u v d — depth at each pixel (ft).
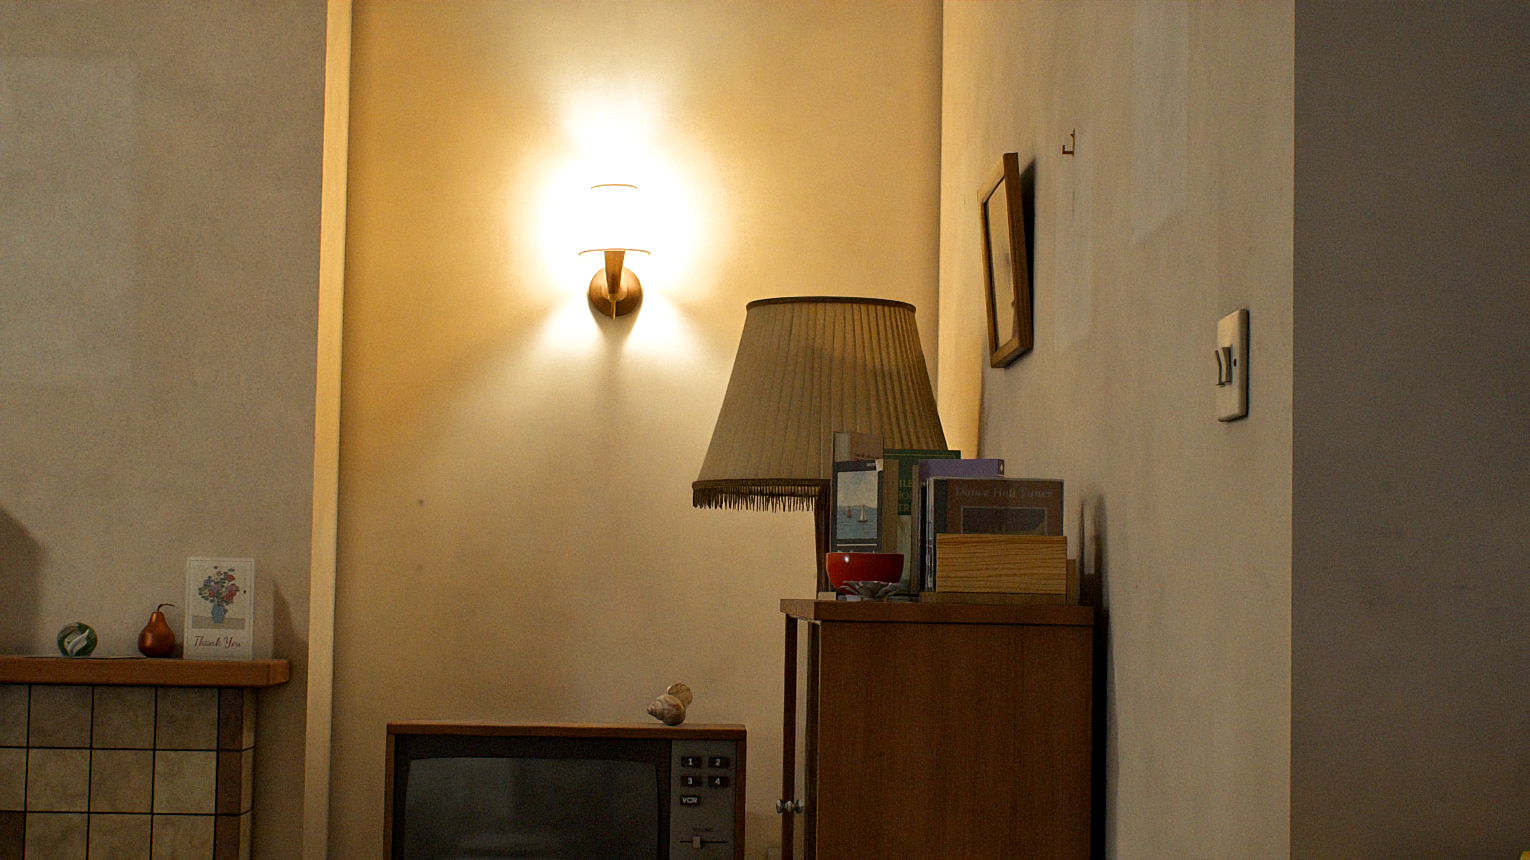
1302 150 6.299
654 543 15.510
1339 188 6.296
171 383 14.503
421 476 15.494
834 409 12.752
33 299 14.509
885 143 15.704
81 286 14.522
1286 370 6.329
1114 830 8.761
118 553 14.435
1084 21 9.839
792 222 15.657
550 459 15.523
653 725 14.300
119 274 14.532
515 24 15.681
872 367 12.880
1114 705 8.814
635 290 15.533
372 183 15.595
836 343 12.864
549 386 15.550
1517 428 6.272
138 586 14.427
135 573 14.431
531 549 15.486
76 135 14.574
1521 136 6.318
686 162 15.660
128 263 14.538
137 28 14.622
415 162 15.611
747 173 15.667
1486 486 6.261
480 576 15.467
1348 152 6.302
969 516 9.111
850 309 12.931
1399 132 6.309
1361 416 6.263
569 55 15.680
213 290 14.542
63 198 14.549
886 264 15.658
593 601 15.478
